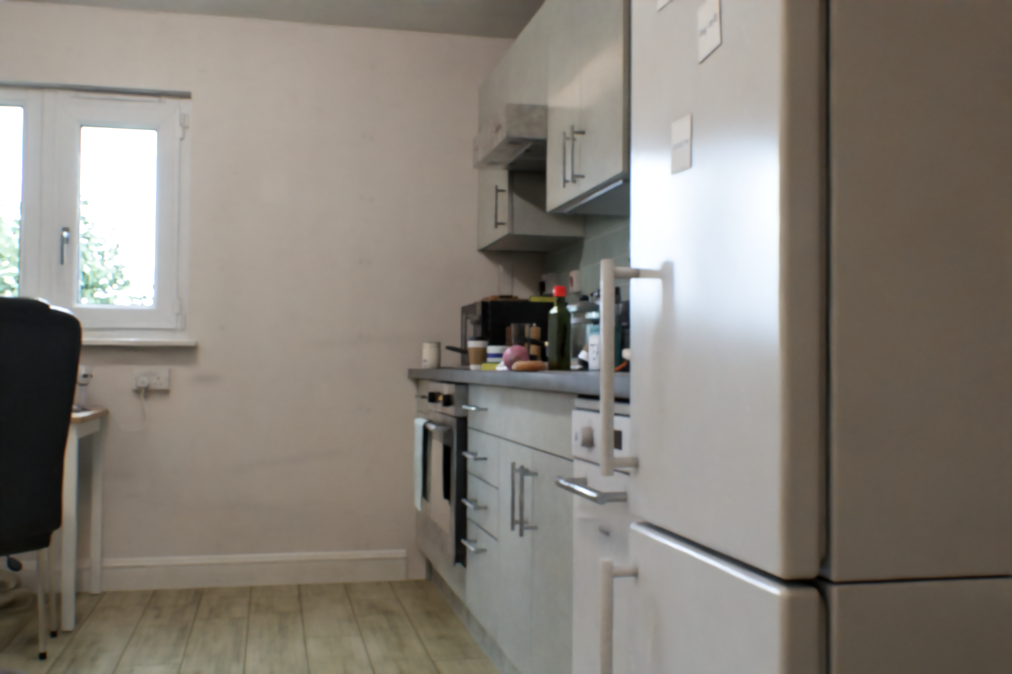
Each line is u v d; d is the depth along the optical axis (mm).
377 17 4591
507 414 2947
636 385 1738
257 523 4590
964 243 1301
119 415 4477
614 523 1986
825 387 1269
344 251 4700
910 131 1289
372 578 4677
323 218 4683
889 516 1270
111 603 4210
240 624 3887
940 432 1288
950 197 1299
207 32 4594
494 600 3081
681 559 1539
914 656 1273
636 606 1724
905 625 1271
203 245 4569
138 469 4488
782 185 1255
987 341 1305
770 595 1266
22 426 2728
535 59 3794
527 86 3908
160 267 4595
